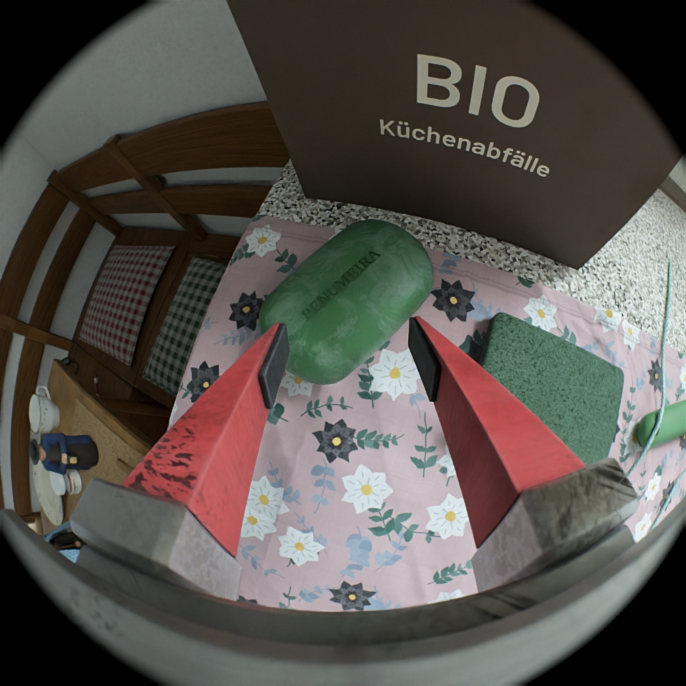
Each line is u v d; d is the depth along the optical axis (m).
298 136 0.123
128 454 0.326
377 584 0.111
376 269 0.119
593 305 0.130
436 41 0.054
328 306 0.118
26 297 0.531
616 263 0.133
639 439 0.096
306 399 0.143
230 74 0.245
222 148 0.360
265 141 0.334
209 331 0.157
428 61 0.064
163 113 0.318
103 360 0.708
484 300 0.142
